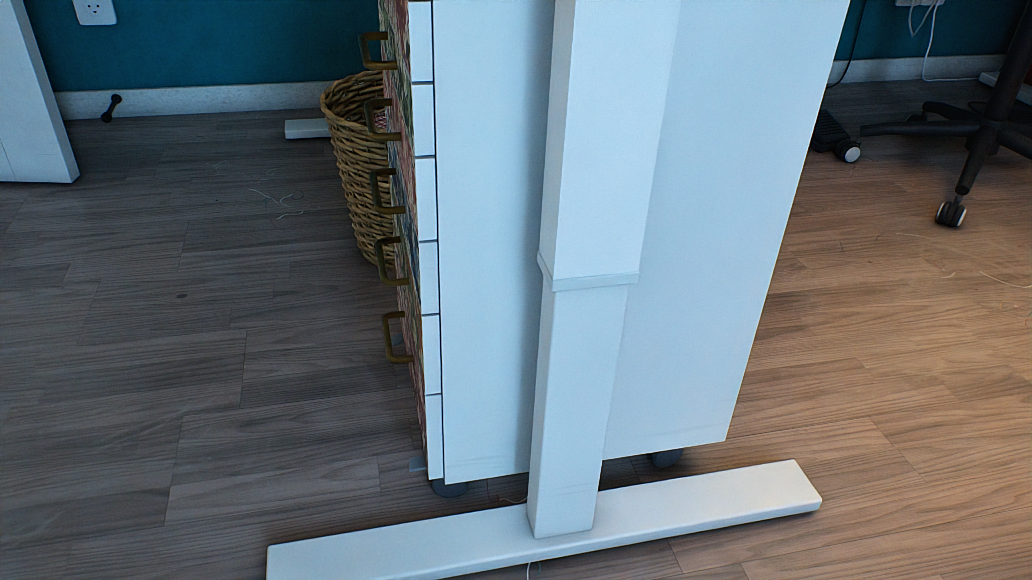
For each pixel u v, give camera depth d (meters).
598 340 0.722
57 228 1.460
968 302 1.378
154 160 1.715
